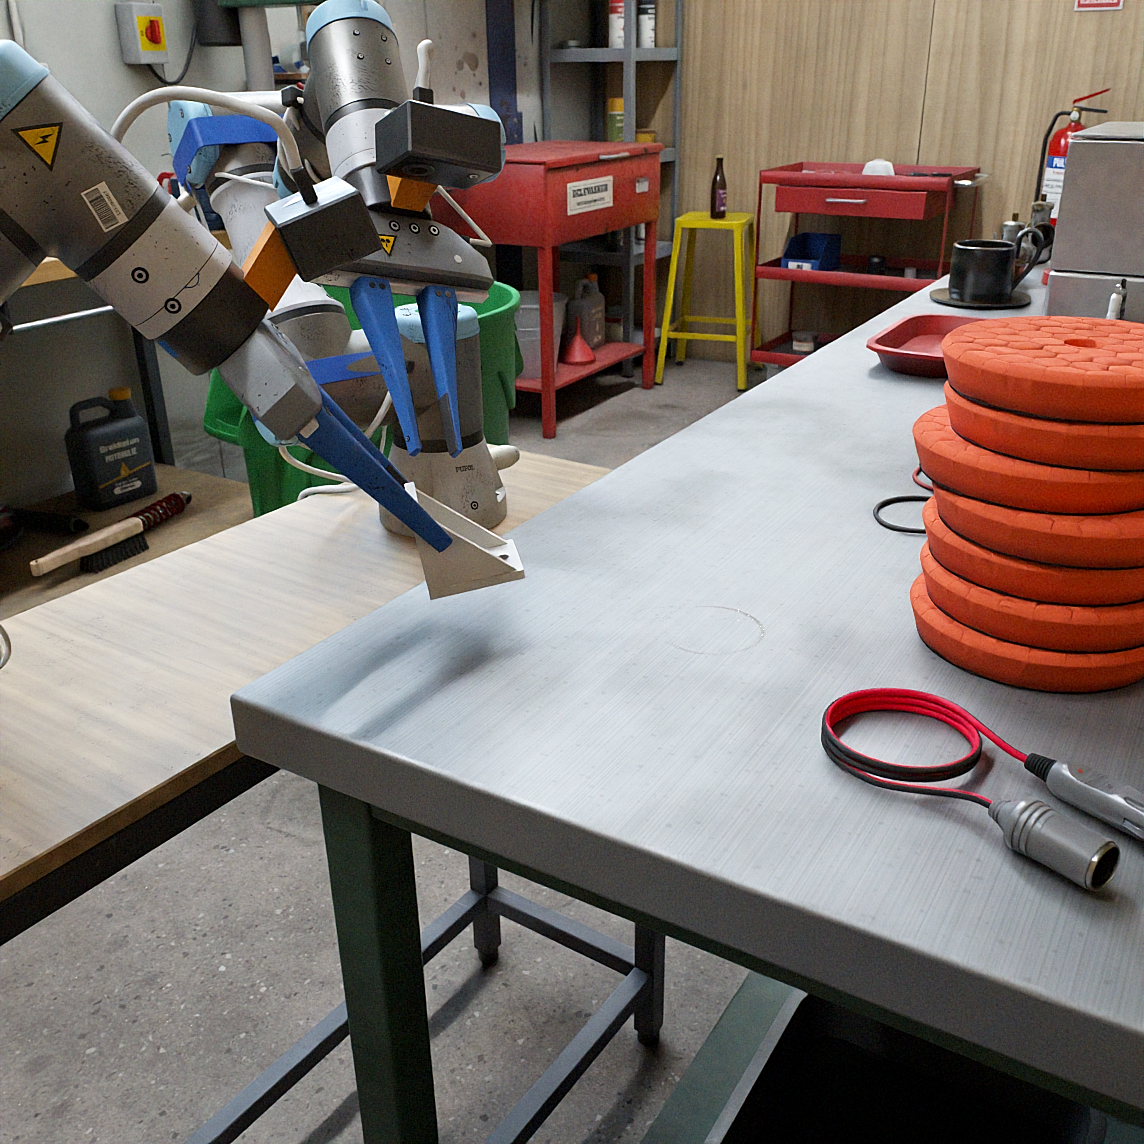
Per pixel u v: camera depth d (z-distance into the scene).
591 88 4.791
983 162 4.138
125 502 2.902
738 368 4.492
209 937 1.742
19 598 2.396
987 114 4.075
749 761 0.576
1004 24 3.945
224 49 3.169
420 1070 0.781
